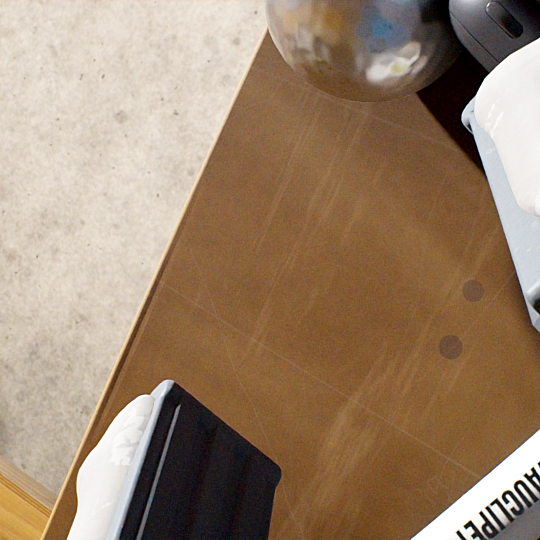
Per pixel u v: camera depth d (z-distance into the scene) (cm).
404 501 23.6
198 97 123.0
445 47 20.3
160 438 9.7
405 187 23.4
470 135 22.9
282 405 24.7
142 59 125.7
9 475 121.1
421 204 23.3
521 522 21.0
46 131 131.1
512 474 21.2
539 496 20.8
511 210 6.8
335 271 24.1
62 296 130.8
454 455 23.2
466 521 21.5
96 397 129.3
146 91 125.6
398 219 23.5
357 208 23.9
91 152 128.7
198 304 25.4
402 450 23.6
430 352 23.3
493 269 22.8
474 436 23.0
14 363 133.9
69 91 129.7
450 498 23.2
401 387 23.6
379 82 20.5
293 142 24.4
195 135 123.3
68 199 130.1
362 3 19.4
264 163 24.7
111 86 127.4
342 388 24.1
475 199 22.9
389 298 23.7
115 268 127.8
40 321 132.1
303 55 20.5
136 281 126.8
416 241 23.4
